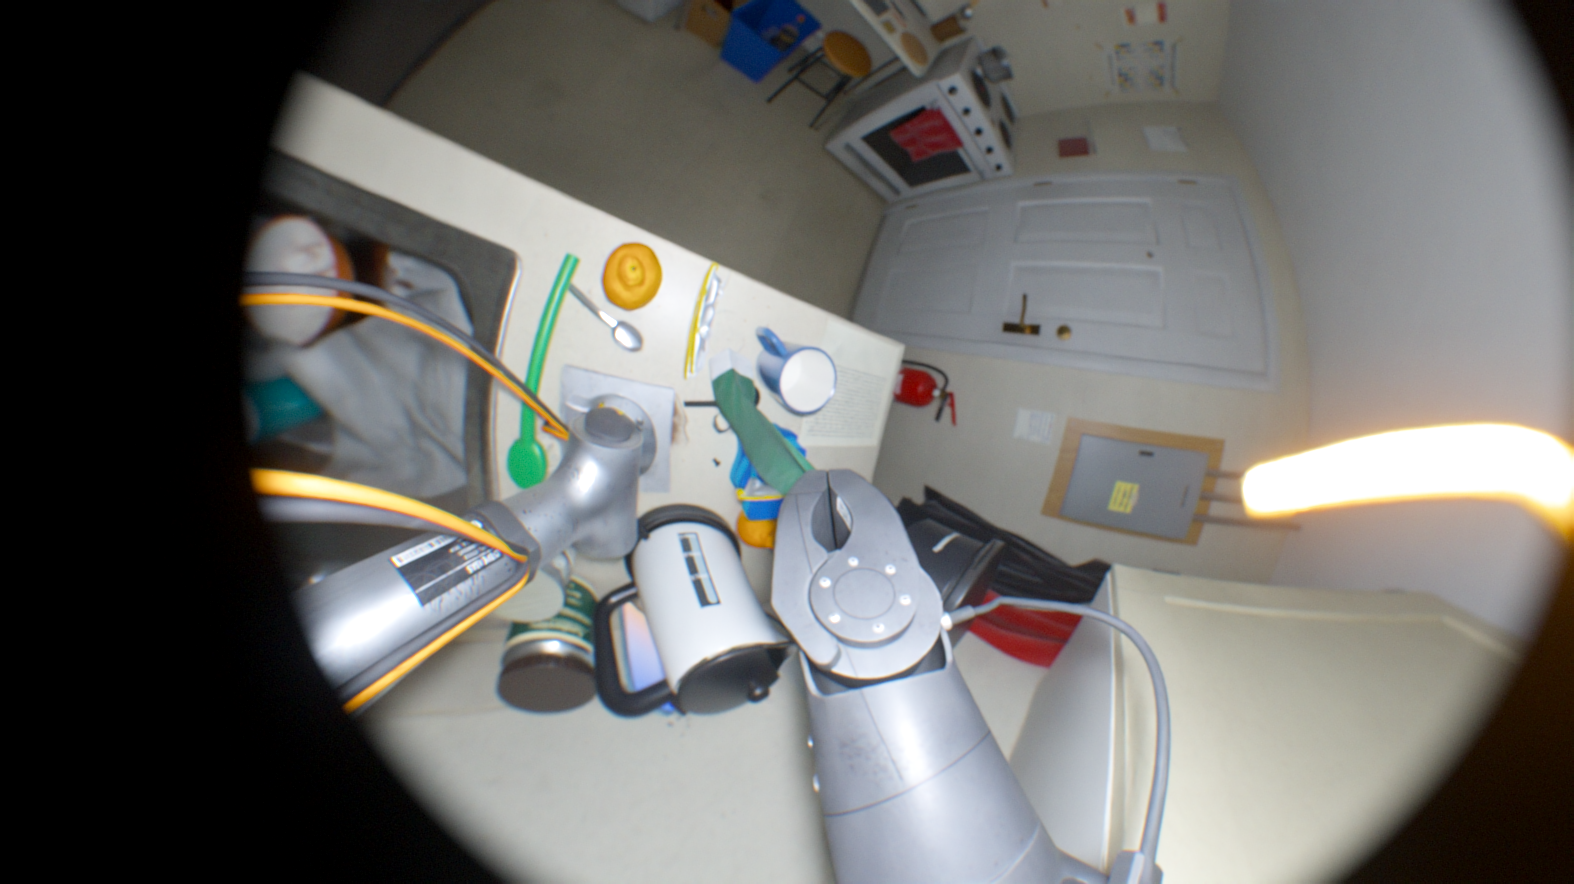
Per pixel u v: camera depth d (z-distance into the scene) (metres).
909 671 0.053
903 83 0.896
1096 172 0.872
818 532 0.119
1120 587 0.181
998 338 0.992
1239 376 0.436
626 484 0.102
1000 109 0.978
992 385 0.955
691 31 0.396
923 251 1.343
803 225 1.222
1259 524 0.250
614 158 0.417
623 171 0.466
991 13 0.618
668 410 0.214
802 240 1.235
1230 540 0.310
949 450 0.976
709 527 0.226
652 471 0.189
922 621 0.069
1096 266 0.839
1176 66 0.472
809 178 1.187
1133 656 0.080
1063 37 0.629
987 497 0.837
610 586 0.103
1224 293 0.519
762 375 0.299
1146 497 0.485
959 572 0.226
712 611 0.117
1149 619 0.116
